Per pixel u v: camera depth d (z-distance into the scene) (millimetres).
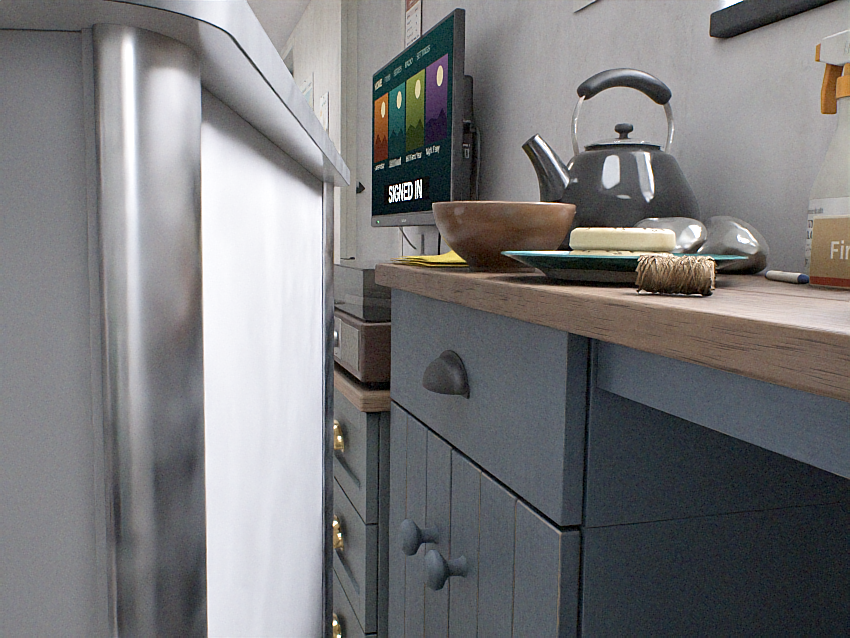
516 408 669
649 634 627
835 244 612
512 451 679
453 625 834
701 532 632
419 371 935
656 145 983
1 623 142
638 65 1209
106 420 134
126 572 137
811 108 883
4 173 134
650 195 936
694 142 1083
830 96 763
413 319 955
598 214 942
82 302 136
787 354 344
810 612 673
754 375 365
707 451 626
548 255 611
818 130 874
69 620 142
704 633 643
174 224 139
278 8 4405
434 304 877
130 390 134
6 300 136
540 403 625
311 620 455
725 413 451
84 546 141
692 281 499
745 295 524
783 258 928
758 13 939
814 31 877
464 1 1921
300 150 313
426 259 936
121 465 135
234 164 217
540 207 781
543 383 619
